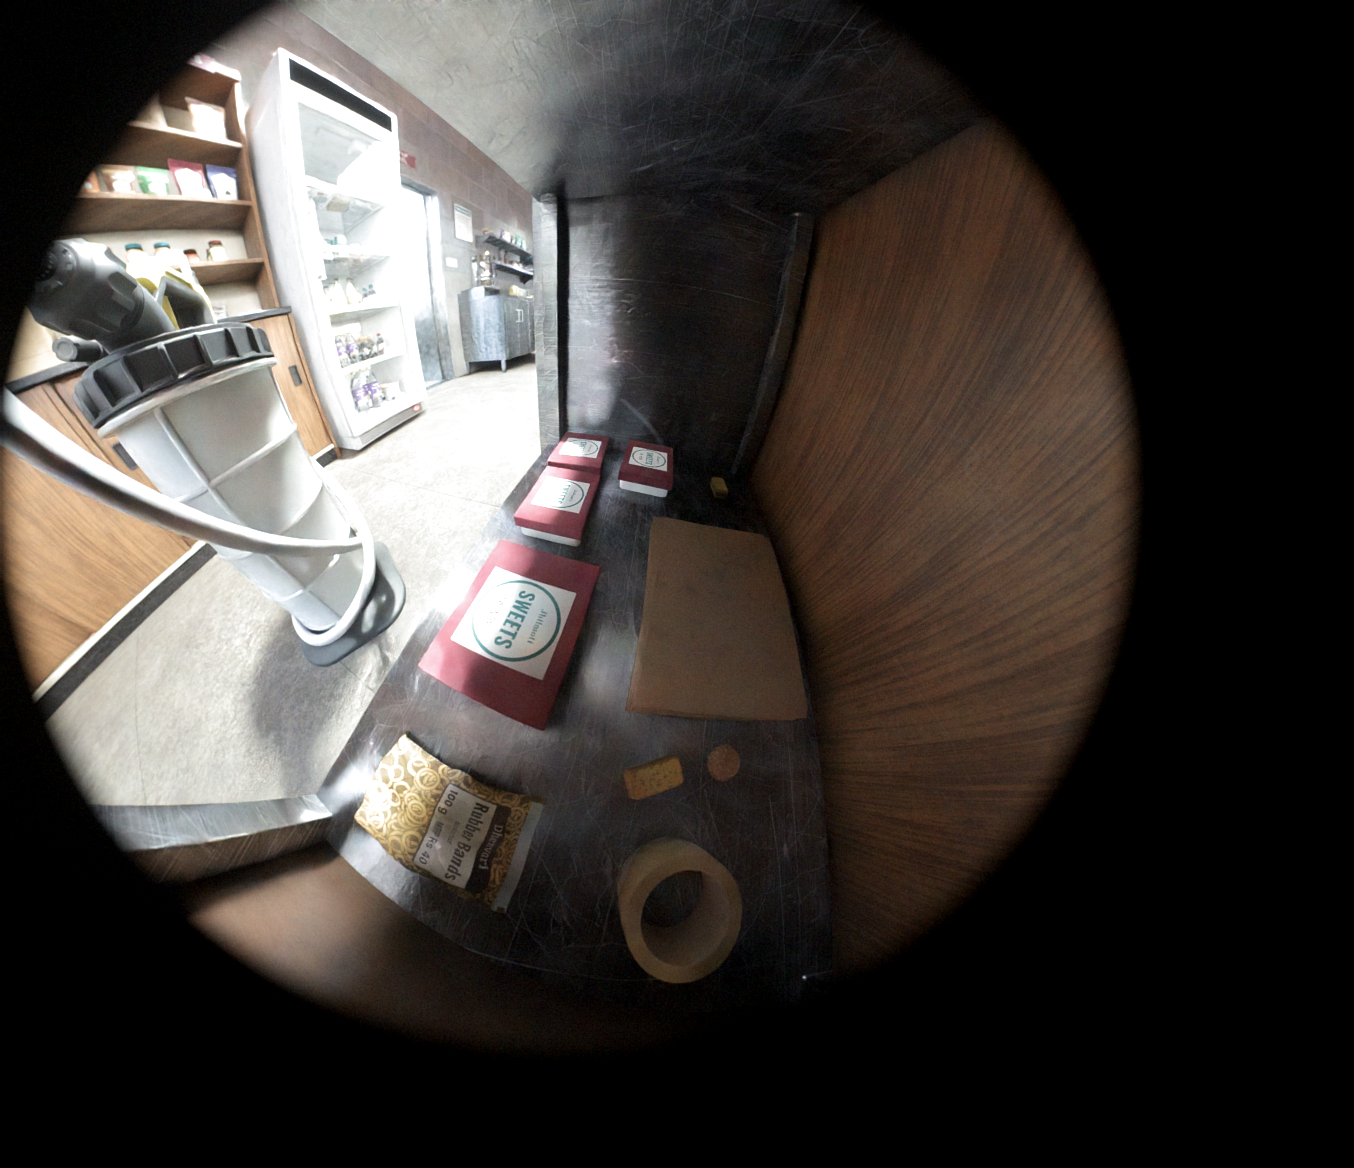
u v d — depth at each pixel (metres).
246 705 0.179
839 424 0.246
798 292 0.282
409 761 0.131
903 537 0.128
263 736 0.155
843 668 0.155
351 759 0.126
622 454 0.657
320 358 0.743
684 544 0.365
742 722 0.176
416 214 1.281
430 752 0.157
